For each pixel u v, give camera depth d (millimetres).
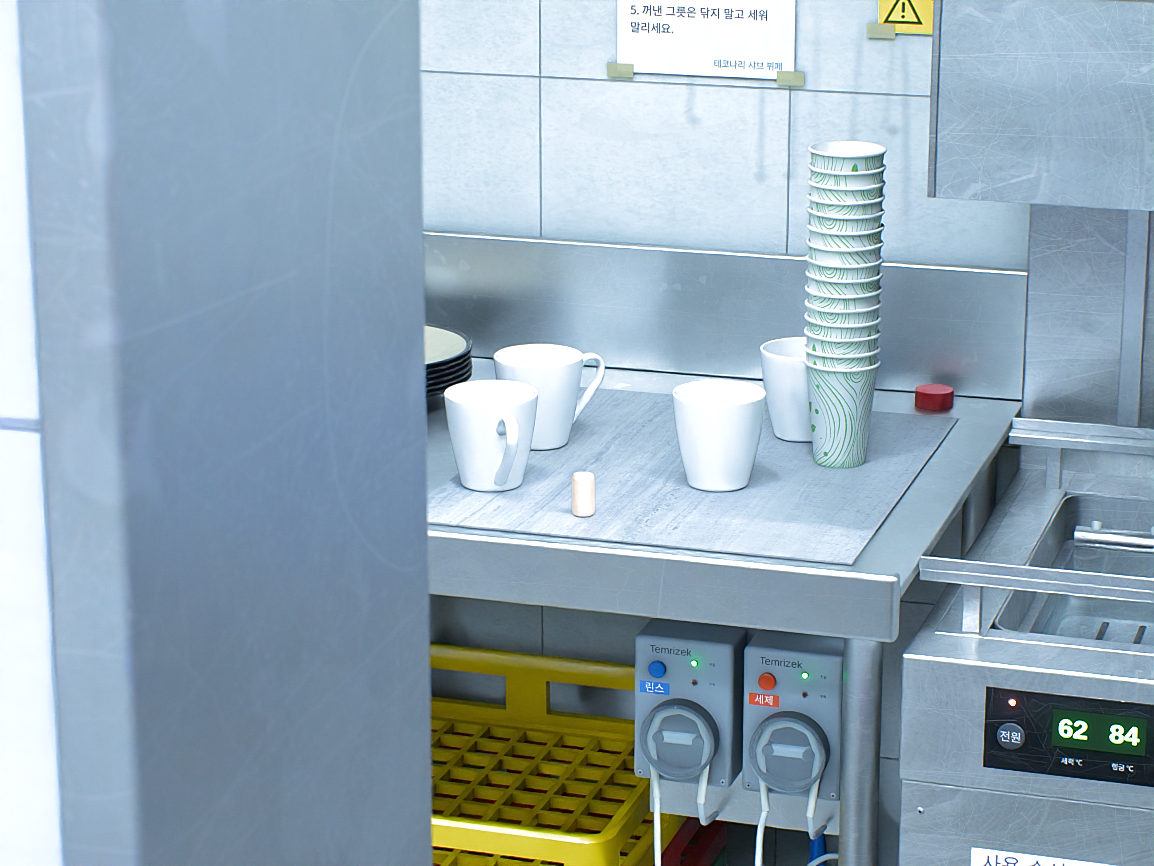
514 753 3457
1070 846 2761
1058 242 3252
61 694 558
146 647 557
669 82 3421
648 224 3475
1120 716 2695
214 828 594
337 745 655
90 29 520
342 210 632
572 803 3297
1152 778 2702
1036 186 2619
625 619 3617
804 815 2947
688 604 2794
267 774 618
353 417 648
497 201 3526
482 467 3010
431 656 3525
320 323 626
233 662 597
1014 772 2743
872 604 2737
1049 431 3311
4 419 550
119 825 562
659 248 3460
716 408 2981
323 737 647
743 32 3375
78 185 529
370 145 644
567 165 3487
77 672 556
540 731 3494
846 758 2823
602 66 3441
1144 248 3212
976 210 3350
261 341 597
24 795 570
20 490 552
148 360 547
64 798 564
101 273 532
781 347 3240
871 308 3056
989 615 2850
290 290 609
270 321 600
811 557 2821
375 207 650
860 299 3049
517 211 3521
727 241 3450
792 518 2940
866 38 3337
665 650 2880
